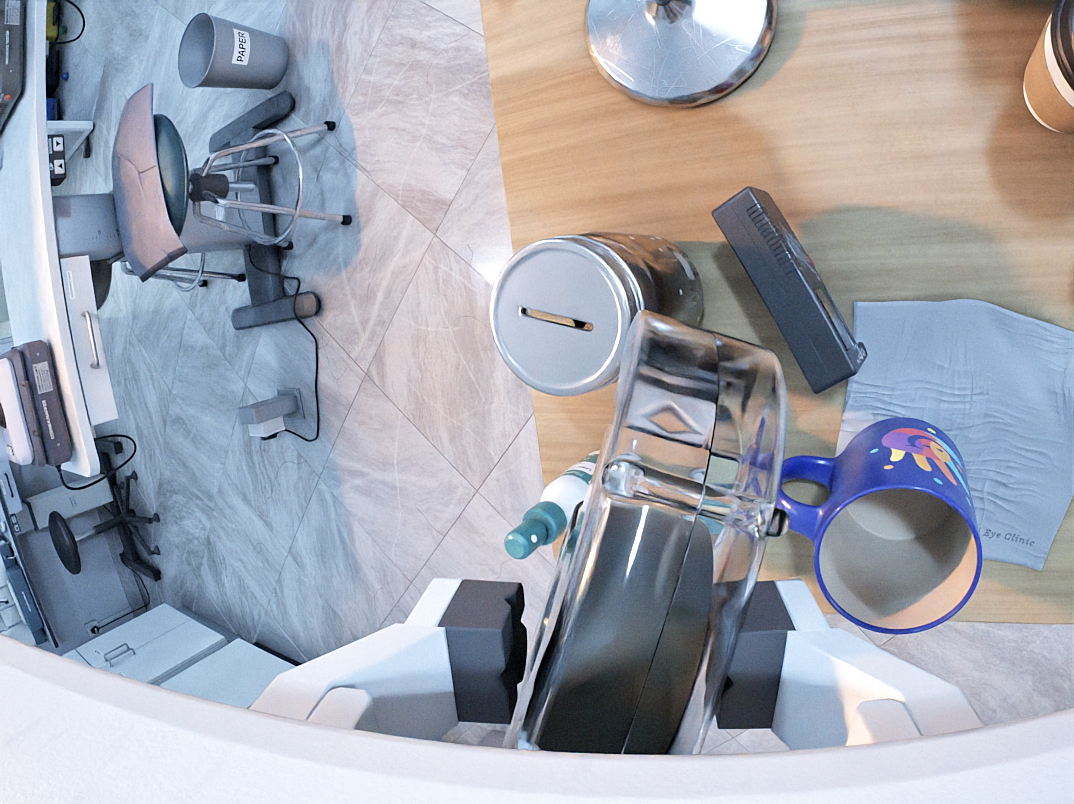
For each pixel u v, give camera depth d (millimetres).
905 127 270
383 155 1380
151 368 2317
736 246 284
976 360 280
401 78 1296
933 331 287
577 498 357
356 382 1620
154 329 2220
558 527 338
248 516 2142
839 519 314
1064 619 276
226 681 2040
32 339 1092
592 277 248
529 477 1398
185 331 2073
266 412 1672
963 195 263
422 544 1650
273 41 1410
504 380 1364
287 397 1745
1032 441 271
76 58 2247
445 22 1198
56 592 2767
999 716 942
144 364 2351
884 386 312
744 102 311
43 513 2524
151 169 1021
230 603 2471
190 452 2285
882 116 274
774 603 79
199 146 1776
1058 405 257
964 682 974
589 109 360
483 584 91
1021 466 278
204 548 2459
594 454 409
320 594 2012
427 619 81
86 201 1141
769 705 75
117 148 1033
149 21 1817
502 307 274
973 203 262
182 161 1040
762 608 78
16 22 811
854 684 60
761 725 76
